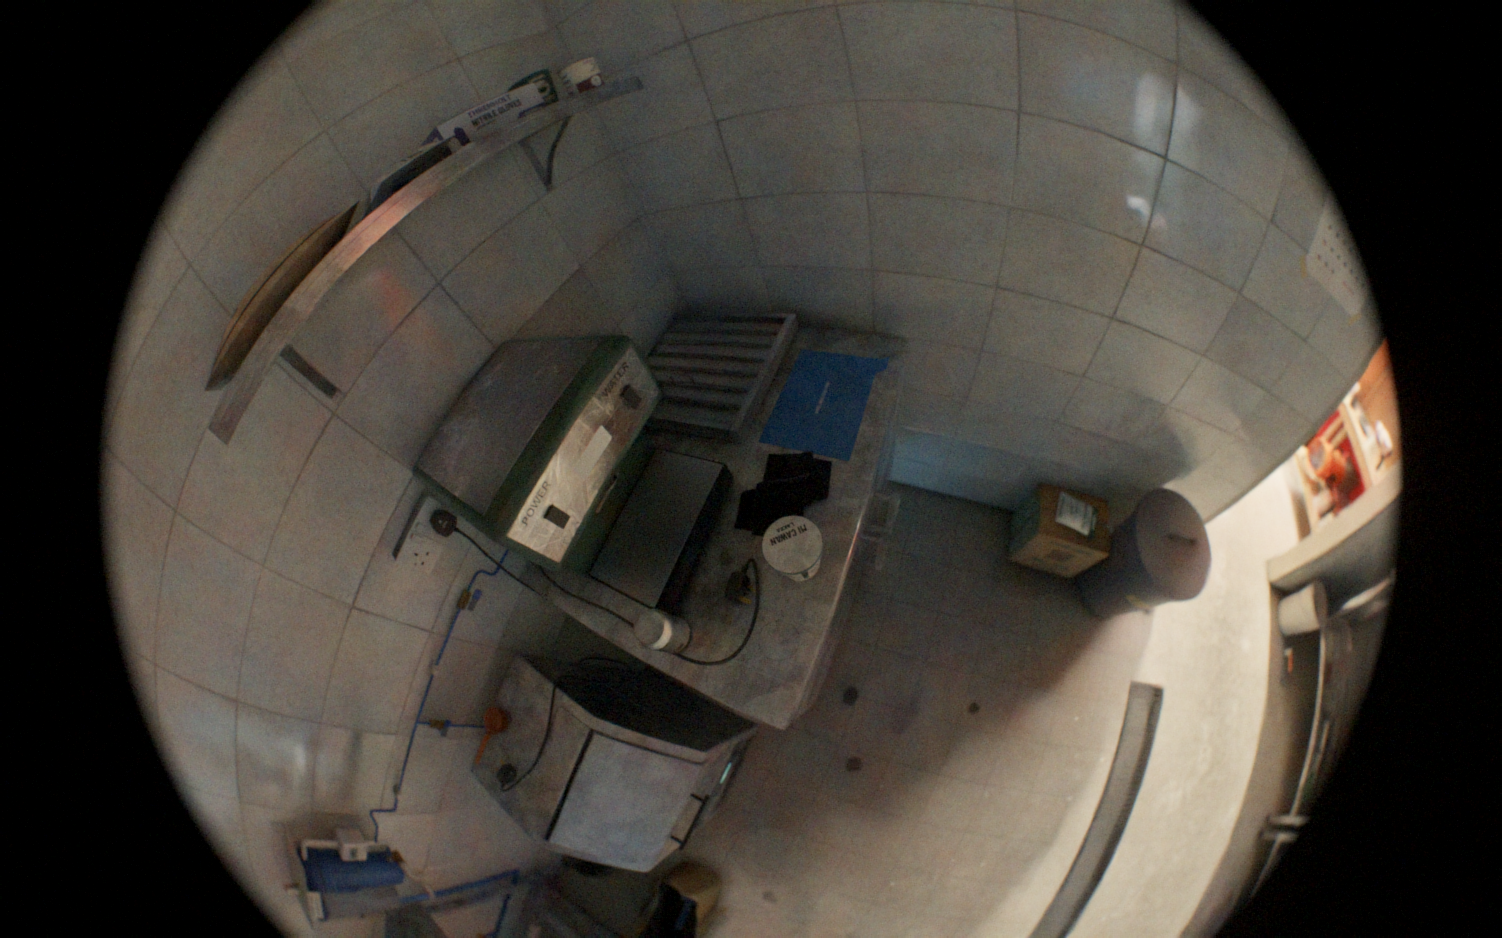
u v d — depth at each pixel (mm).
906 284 772
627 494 722
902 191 574
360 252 211
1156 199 276
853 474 694
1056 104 265
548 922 684
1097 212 386
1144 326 496
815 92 446
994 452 1134
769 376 846
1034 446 1011
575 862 824
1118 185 313
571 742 620
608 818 577
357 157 219
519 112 345
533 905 738
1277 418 308
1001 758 926
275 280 144
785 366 882
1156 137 182
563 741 624
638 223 861
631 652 628
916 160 501
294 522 311
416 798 488
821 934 708
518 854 796
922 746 1044
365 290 352
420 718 548
